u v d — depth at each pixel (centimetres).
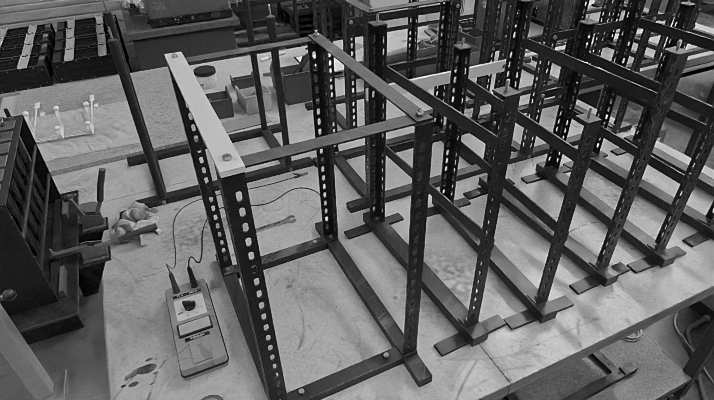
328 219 126.3
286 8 508.0
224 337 105.7
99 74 356.4
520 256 124.6
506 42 131.1
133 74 221.2
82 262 108.3
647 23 130.0
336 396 94.2
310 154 166.2
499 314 109.6
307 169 158.7
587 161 86.4
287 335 105.9
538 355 100.8
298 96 196.6
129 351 103.2
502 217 137.3
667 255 119.0
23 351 85.3
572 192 89.7
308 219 138.0
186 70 82.5
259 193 148.4
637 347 182.9
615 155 162.7
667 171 115.3
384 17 155.3
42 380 90.2
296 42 95.3
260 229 133.9
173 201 145.4
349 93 165.2
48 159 162.5
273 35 132.2
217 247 115.5
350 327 107.4
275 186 151.3
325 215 125.1
